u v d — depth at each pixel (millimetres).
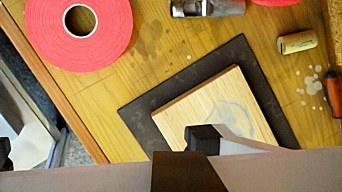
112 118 527
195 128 132
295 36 518
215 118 529
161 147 547
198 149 123
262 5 521
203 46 522
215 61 526
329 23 526
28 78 1367
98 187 72
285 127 575
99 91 513
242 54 531
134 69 513
